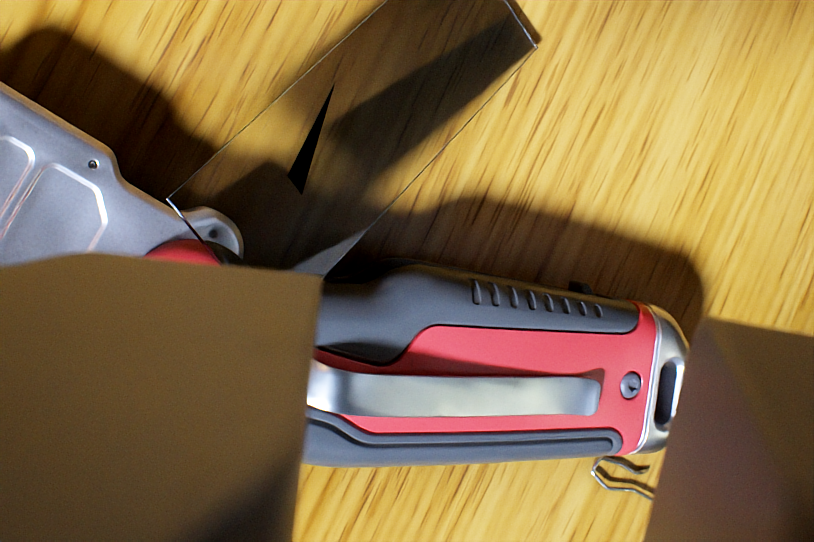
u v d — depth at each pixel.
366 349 0.185
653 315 0.217
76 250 0.170
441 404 0.188
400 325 0.187
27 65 0.178
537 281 0.224
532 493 0.227
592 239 0.229
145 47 0.186
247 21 0.193
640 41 0.231
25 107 0.165
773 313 0.253
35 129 0.166
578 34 0.224
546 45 0.221
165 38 0.187
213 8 0.191
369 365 0.185
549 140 0.223
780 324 0.255
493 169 0.218
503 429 0.198
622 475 0.237
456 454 0.195
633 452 0.219
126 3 0.184
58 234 0.169
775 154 0.250
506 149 0.219
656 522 0.061
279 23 0.196
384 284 0.189
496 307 0.196
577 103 0.225
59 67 0.180
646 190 0.235
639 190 0.234
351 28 0.202
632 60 0.230
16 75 0.177
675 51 0.235
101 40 0.183
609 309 0.211
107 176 0.171
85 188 0.170
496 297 0.197
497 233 0.219
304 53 0.198
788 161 0.252
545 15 0.220
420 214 0.211
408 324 0.188
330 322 0.182
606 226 0.231
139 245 0.174
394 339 0.187
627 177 0.232
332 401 0.177
